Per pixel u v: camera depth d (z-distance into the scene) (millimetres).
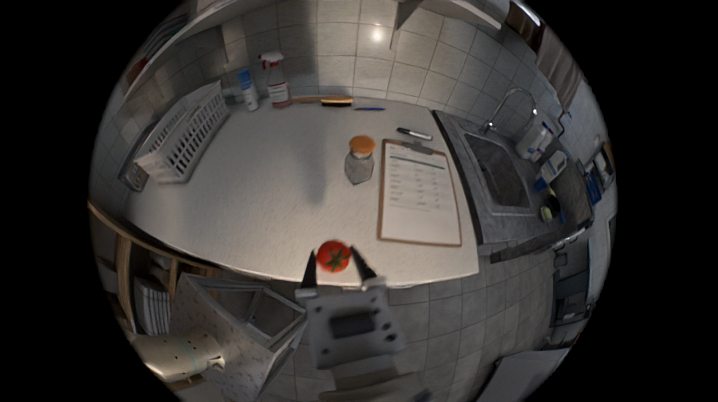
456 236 364
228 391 128
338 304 167
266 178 409
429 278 320
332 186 411
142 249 413
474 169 490
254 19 257
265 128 507
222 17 136
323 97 551
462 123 618
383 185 419
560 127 395
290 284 1044
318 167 435
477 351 753
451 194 423
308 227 358
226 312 316
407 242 354
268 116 543
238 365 209
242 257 310
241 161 433
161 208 325
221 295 908
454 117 651
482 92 513
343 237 354
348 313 156
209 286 419
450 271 327
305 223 362
